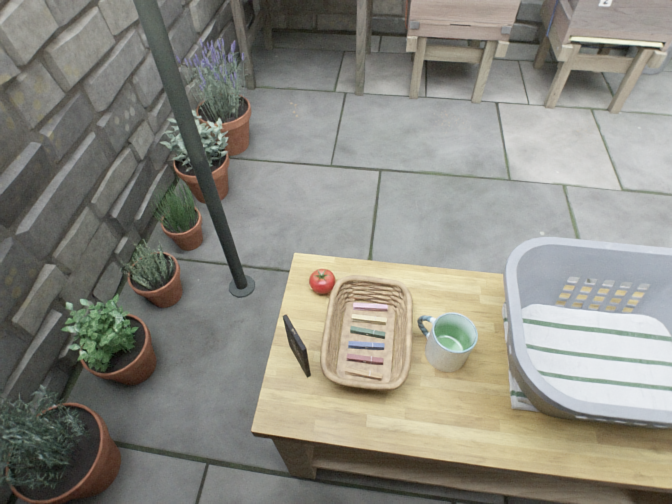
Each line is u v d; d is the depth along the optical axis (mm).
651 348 845
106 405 1327
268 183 1919
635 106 2187
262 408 820
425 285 978
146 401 1332
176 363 1407
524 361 653
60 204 1255
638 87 2294
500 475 992
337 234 1723
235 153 2036
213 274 1623
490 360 862
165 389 1354
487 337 893
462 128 2113
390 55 2568
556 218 1734
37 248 1189
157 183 1802
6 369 1118
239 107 1979
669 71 2397
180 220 1540
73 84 1249
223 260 1662
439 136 2080
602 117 2136
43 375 1249
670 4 1710
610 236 1667
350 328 895
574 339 859
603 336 856
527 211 1763
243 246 1702
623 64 1994
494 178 1895
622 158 1943
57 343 1291
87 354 1113
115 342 1174
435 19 1926
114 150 1483
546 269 830
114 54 1435
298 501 1148
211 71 1778
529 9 2466
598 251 785
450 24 1943
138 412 1311
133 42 1530
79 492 1016
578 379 817
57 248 1281
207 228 1767
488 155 1984
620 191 1815
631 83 2014
